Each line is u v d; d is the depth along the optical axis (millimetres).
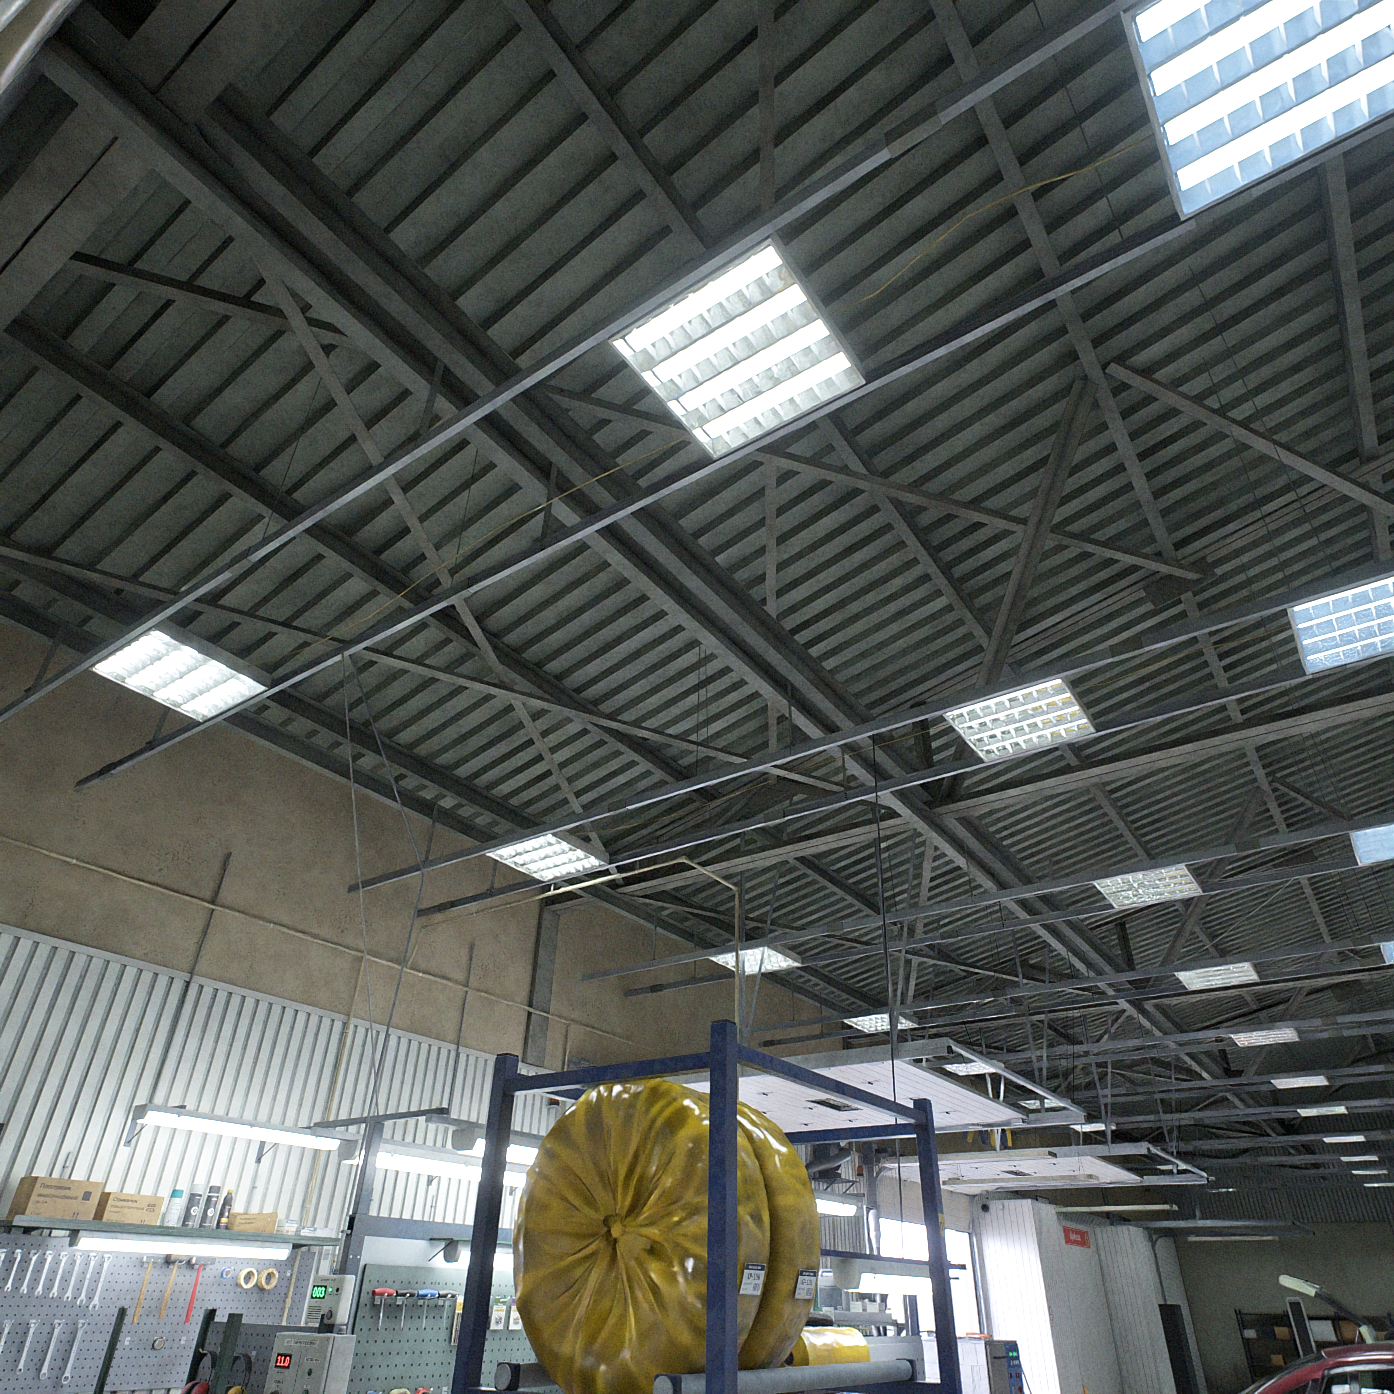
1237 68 2256
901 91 4317
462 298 4689
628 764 8023
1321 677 8503
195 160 2986
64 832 5591
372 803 7519
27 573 5444
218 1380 3029
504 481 5646
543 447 4142
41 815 5517
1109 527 6597
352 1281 3414
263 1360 3444
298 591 5979
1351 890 12529
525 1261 1915
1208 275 5214
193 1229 5276
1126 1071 14190
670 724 7643
